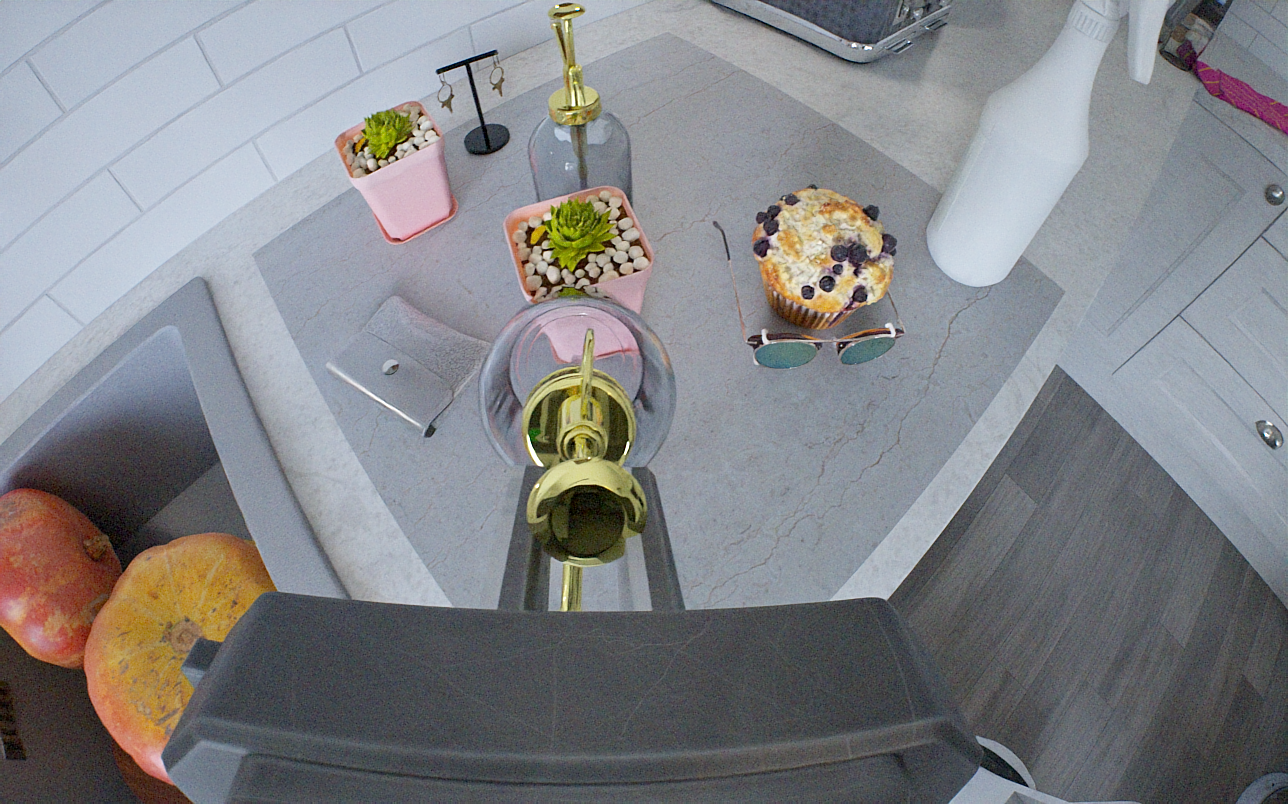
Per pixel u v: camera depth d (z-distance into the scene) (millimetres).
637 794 52
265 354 401
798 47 610
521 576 94
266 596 67
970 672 1078
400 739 52
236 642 60
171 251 455
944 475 352
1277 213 707
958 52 634
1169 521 1215
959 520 1250
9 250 320
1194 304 967
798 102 547
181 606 290
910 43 598
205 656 68
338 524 338
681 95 549
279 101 445
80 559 351
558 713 58
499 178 487
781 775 55
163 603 284
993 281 410
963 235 389
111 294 427
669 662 66
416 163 392
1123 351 1200
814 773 55
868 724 58
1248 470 1013
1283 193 665
